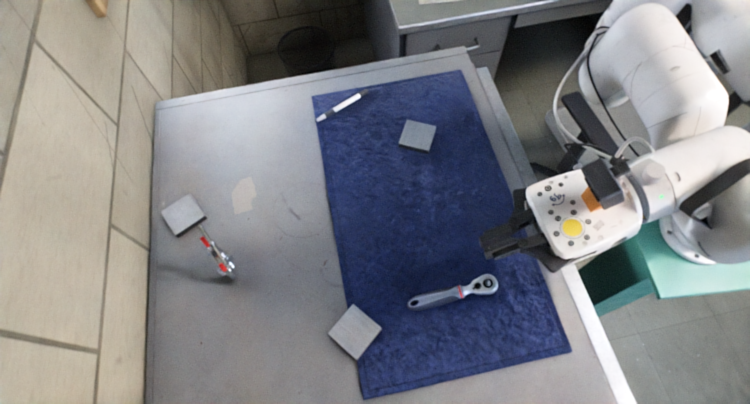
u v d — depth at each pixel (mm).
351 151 862
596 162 427
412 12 1279
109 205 690
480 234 773
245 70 2145
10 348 450
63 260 557
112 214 693
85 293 587
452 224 783
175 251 780
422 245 766
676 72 481
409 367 674
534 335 691
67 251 568
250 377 679
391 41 1483
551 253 517
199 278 755
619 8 609
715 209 459
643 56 503
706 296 1602
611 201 427
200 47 1412
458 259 753
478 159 845
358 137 878
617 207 469
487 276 681
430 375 668
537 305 712
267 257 769
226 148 880
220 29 1767
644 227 747
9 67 532
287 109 922
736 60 537
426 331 698
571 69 596
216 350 699
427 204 803
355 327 692
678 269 711
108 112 746
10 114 517
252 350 697
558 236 477
